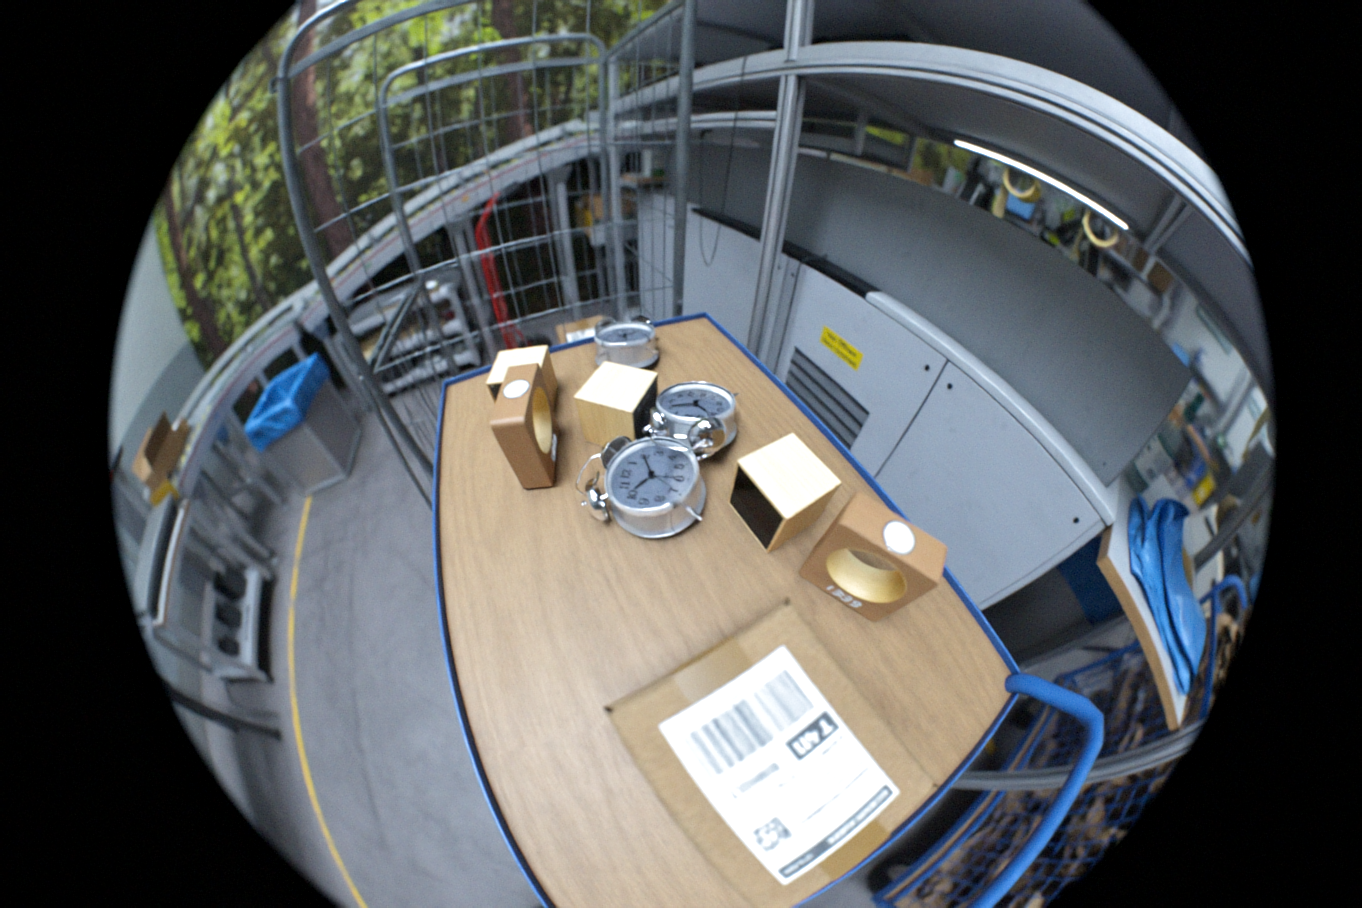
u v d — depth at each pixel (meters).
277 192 0.671
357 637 0.829
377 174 1.147
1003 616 0.891
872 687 0.257
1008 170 0.474
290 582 0.854
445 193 1.525
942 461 0.590
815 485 0.329
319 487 1.237
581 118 1.603
